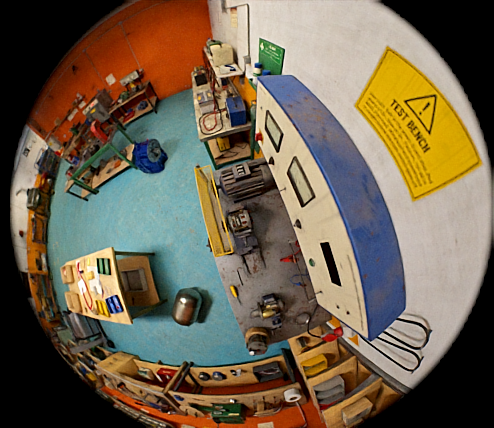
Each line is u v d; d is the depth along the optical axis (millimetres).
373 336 209
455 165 78
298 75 479
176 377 871
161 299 1600
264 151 793
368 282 260
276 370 1165
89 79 917
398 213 289
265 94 479
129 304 1368
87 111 1338
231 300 899
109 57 849
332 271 415
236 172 857
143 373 842
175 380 811
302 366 633
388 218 303
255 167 916
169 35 1223
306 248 611
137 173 2146
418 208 214
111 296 814
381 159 306
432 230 171
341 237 335
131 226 1884
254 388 997
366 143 340
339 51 223
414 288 215
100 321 1287
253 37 578
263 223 1049
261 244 1009
